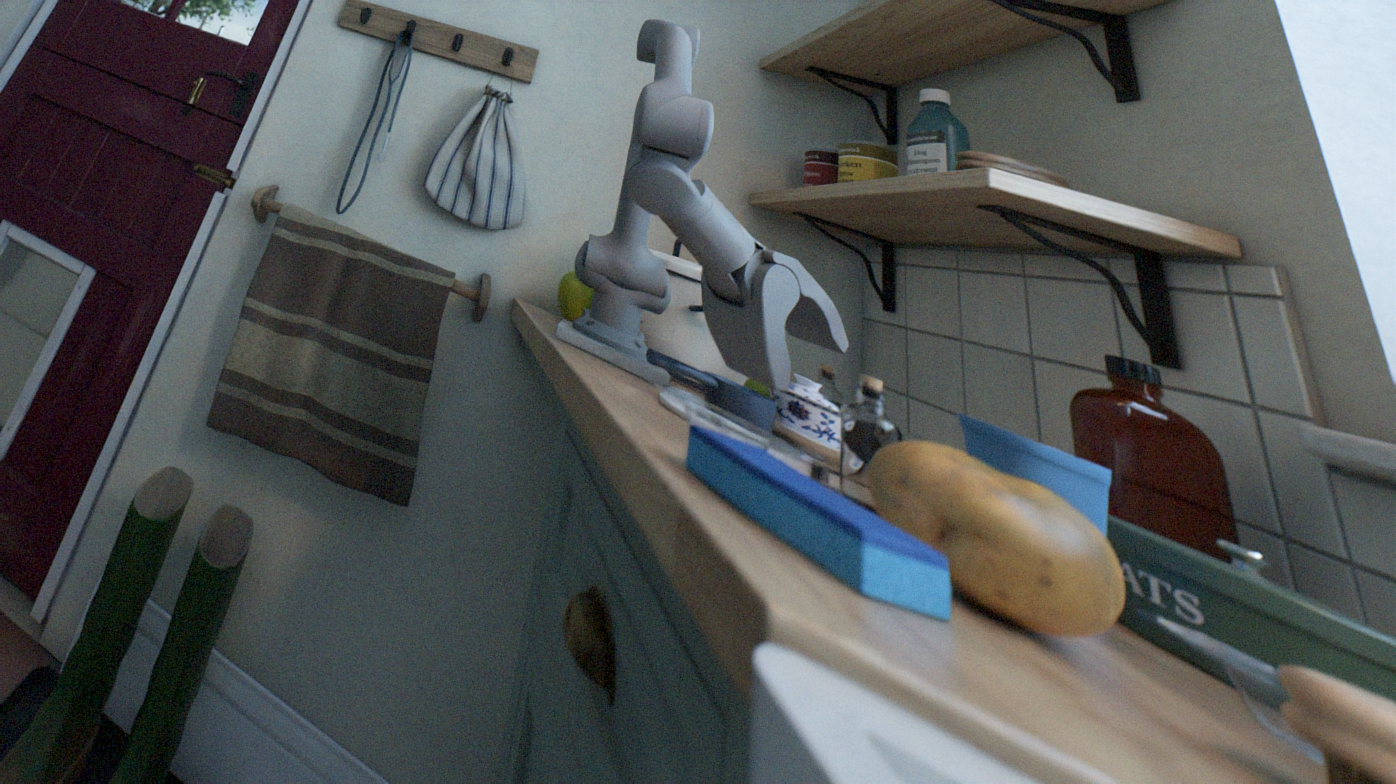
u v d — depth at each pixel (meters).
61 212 1.340
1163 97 0.611
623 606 0.379
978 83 0.849
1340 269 0.459
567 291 0.946
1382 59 0.507
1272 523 0.453
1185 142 0.582
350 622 0.894
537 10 1.302
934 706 0.184
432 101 1.251
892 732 0.169
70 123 1.468
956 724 0.181
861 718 0.169
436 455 0.968
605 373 0.572
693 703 0.268
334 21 1.389
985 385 0.709
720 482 0.308
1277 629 0.330
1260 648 0.331
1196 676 0.326
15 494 1.095
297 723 0.849
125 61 1.498
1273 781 0.220
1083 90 0.696
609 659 0.363
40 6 1.637
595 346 0.674
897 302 0.878
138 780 0.717
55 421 1.157
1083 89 0.696
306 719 0.855
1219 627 0.343
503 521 0.914
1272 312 0.484
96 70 1.503
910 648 0.209
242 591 0.936
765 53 1.164
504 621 0.862
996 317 0.718
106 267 1.260
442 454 0.967
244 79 1.403
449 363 1.025
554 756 0.405
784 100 1.117
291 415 0.956
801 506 0.271
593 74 1.211
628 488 0.338
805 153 1.009
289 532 0.959
